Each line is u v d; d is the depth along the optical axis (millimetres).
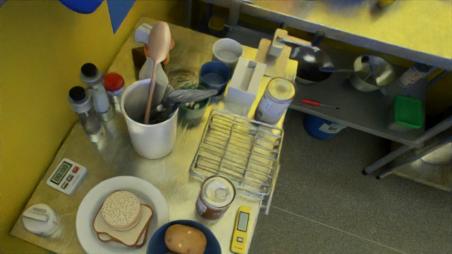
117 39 832
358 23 929
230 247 632
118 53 848
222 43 830
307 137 1812
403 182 1714
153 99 673
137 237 607
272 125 722
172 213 668
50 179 672
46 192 678
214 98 797
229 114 733
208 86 766
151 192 667
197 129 757
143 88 632
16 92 527
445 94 1605
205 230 603
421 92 1468
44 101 613
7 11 452
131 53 849
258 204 683
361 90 1413
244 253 639
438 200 1677
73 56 657
